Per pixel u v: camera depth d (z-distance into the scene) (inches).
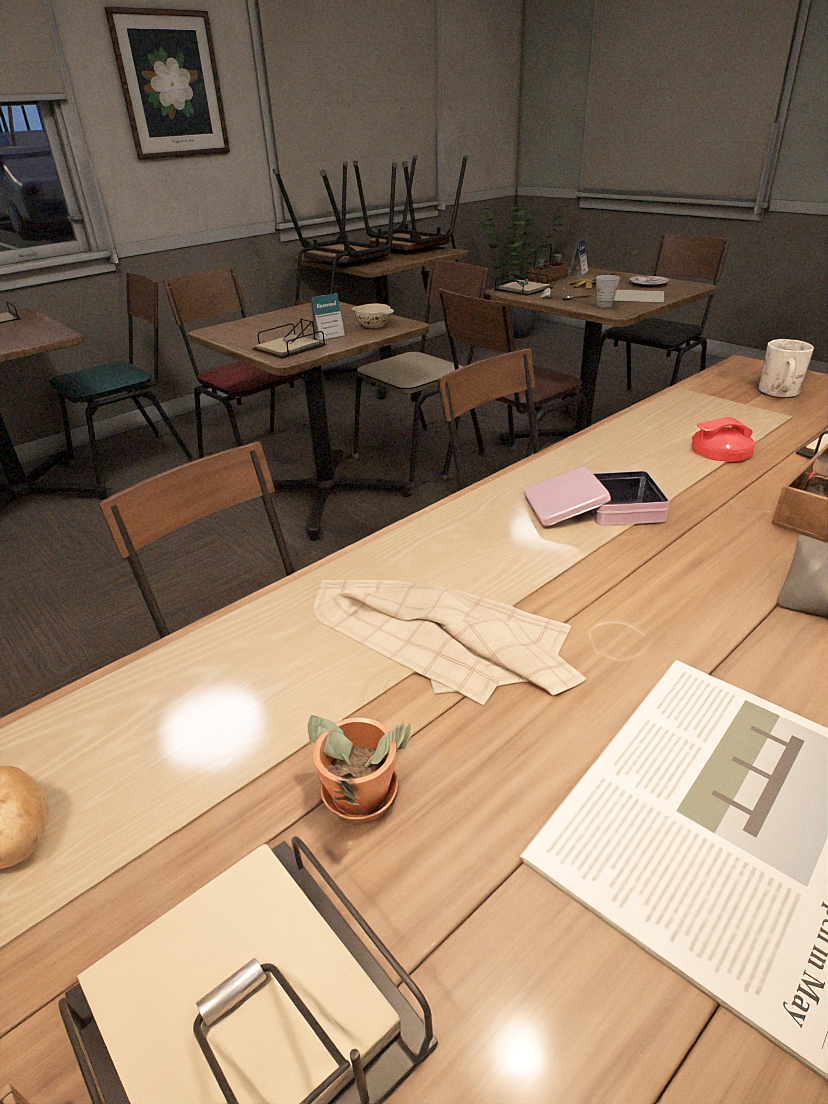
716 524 37.33
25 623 90.79
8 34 106.52
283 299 160.74
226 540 106.69
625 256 180.98
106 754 25.25
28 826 20.68
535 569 34.23
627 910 19.43
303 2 135.26
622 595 32.31
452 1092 16.09
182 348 148.62
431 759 24.60
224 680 28.37
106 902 20.49
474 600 32.15
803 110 138.18
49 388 133.27
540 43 174.60
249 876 19.98
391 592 32.50
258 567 99.85
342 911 19.99
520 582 33.34
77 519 114.58
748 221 154.72
